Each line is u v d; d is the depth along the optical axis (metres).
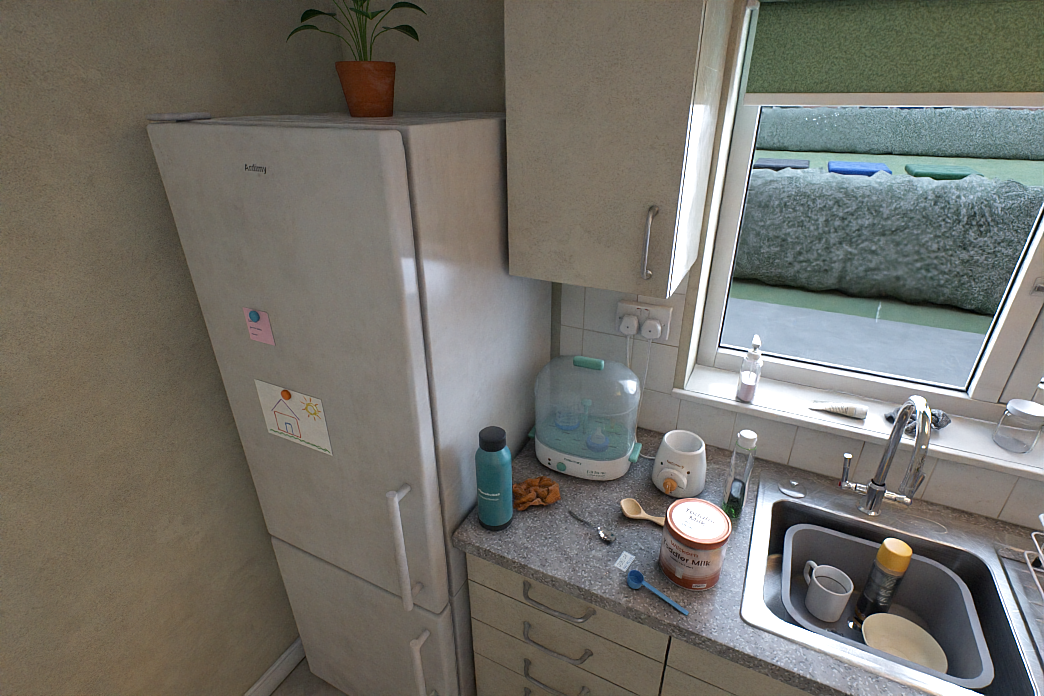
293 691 1.777
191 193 1.040
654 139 0.941
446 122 0.922
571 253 1.104
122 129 1.079
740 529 1.220
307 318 1.035
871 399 1.426
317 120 0.999
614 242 1.052
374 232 0.868
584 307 1.509
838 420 1.336
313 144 0.851
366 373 1.022
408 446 1.055
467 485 1.264
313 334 1.047
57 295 1.035
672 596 1.059
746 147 1.320
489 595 1.305
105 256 1.096
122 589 1.264
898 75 1.078
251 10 1.270
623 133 0.961
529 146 1.051
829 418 1.344
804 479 1.376
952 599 1.123
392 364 0.978
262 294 1.068
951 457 1.217
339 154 0.835
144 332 1.194
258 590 1.648
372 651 1.507
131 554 1.267
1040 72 0.986
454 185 0.973
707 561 1.029
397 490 1.133
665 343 1.441
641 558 1.145
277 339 1.107
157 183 1.158
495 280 1.189
